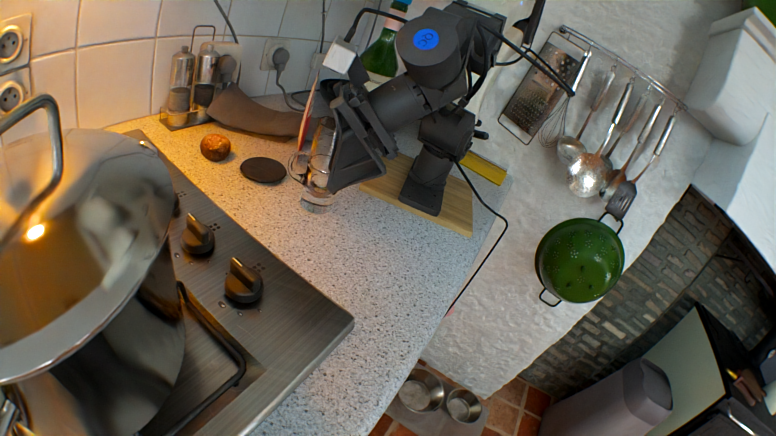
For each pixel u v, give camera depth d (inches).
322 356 9.95
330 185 15.20
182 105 17.95
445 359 48.82
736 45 11.24
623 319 40.51
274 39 24.76
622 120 25.36
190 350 8.33
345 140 13.68
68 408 2.58
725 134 16.24
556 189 31.60
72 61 10.92
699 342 32.92
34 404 1.98
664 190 25.06
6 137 8.54
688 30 17.50
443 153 20.38
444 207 20.83
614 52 23.13
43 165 3.42
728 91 13.29
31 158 3.35
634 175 26.59
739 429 18.33
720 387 22.54
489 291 40.47
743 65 11.40
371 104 13.19
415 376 47.60
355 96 12.13
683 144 22.41
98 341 3.02
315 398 8.85
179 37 17.15
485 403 47.60
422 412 40.98
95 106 14.17
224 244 12.18
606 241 28.54
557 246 31.31
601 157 27.57
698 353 31.75
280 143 21.49
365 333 11.61
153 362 4.66
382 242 16.47
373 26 33.61
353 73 12.49
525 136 31.40
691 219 30.31
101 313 2.91
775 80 9.40
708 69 16.17
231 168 17.13
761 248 13.73
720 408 20.88
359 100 12.25
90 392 2.97
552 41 26.12
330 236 15.46
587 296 29.80
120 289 3.30
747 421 17.36
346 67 11.15
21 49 6.96
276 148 20.73
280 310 10.76
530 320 38.88
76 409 2.74
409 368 11.09
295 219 15.57
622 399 31.96
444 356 48.67
